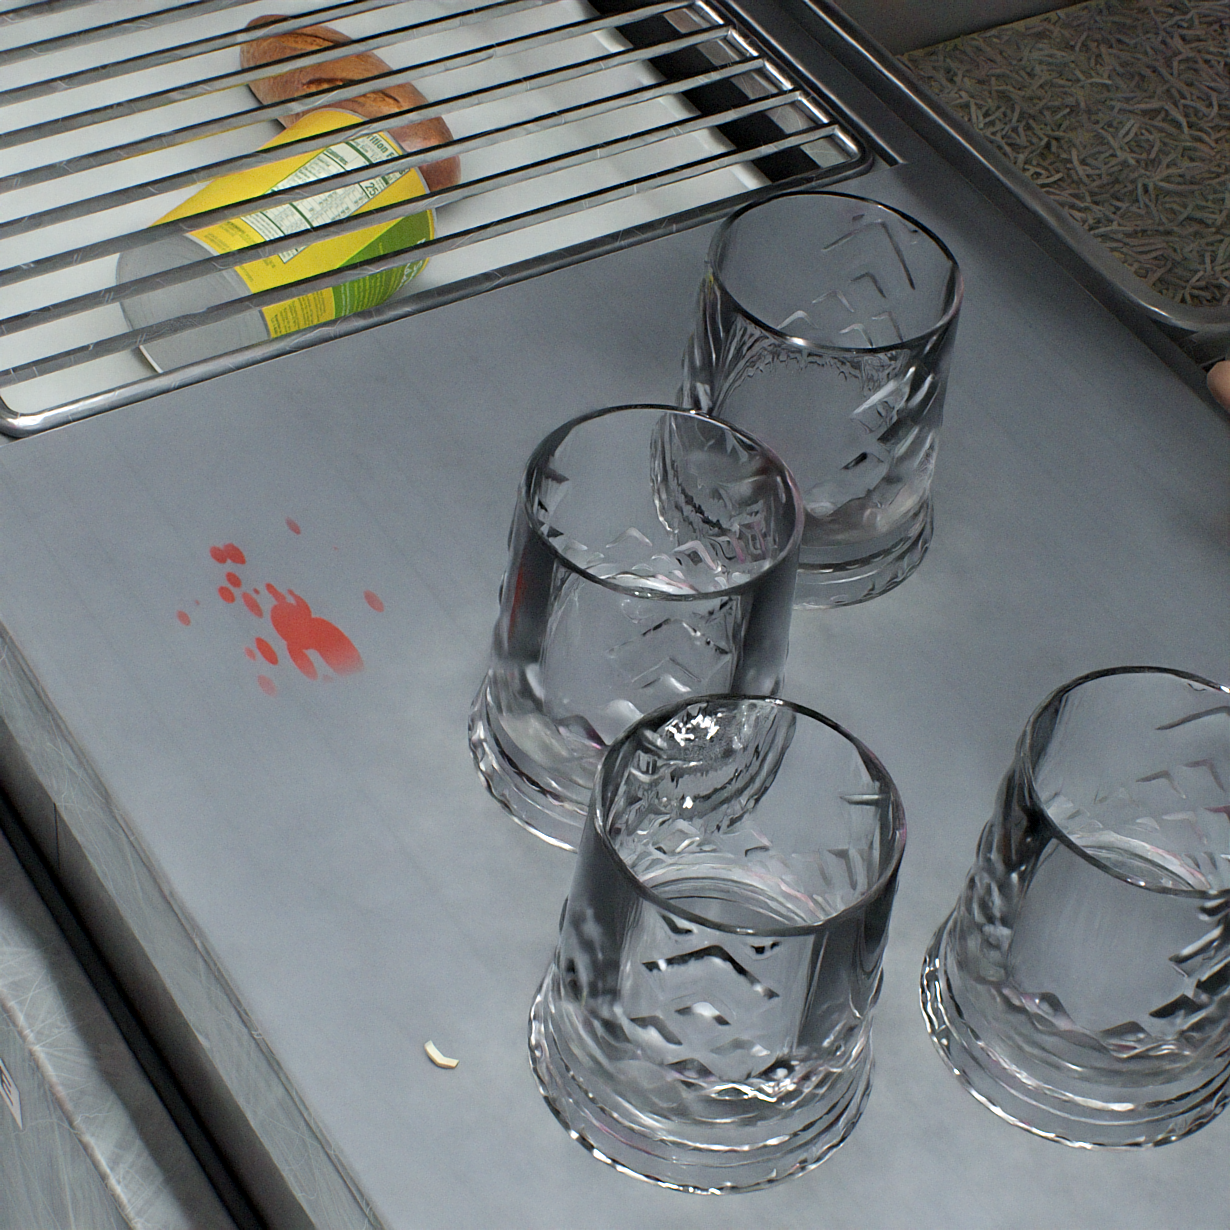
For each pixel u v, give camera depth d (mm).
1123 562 875
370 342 911
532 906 753
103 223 1119
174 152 1157
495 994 731
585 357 917
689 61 1162
